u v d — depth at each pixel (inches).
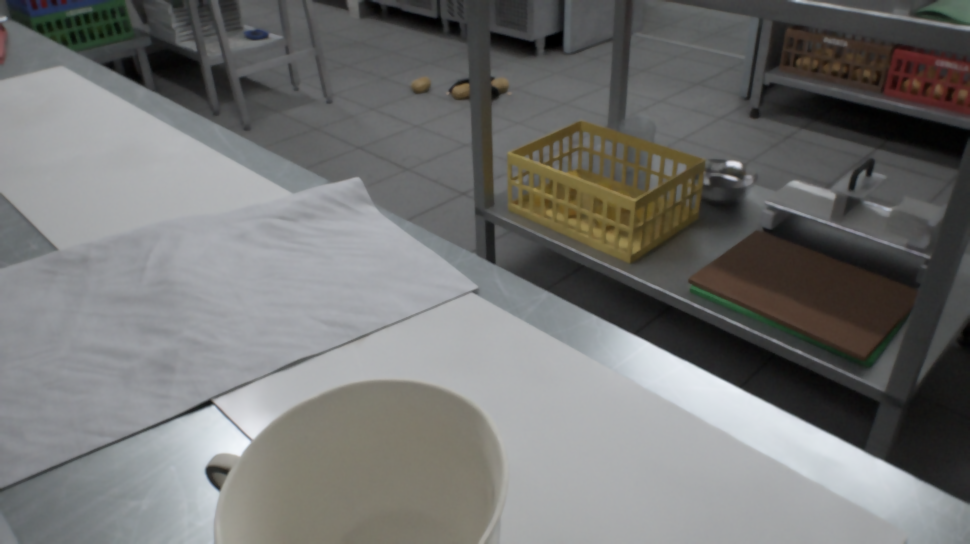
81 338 19.43
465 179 107.31
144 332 19.45
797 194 75.10
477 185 79.59
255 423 16.61
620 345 18.69
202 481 15.36
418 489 14.06
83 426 16.72
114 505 14.88
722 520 14.06
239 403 17.17
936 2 45.89
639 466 15.25
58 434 16.52
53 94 35.77
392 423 13.77
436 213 99.03
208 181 27.08
